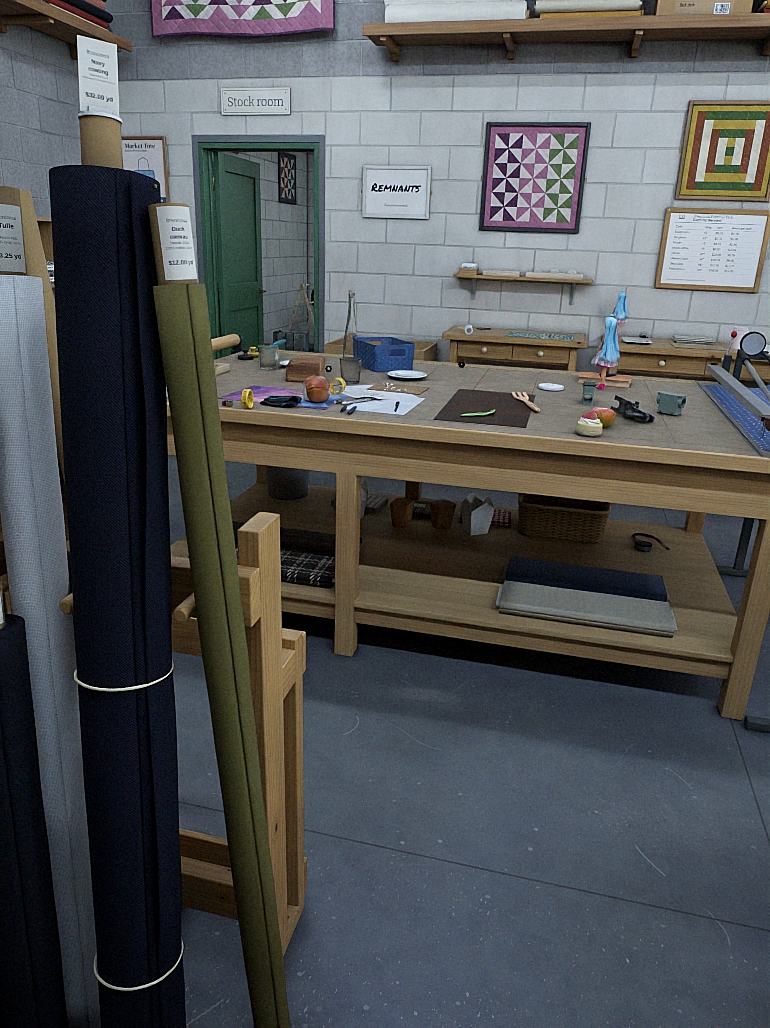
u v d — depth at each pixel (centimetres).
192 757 213.0
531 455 226.5
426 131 472.3
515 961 155.4
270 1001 130.3
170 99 504.7
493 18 414.1
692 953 158.4
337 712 235.9
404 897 169.8
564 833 190.1
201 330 97.8
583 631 246.1
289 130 492.5
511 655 272.3
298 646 140.1
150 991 119.8
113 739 108.6
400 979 150.7
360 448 239.5
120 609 104.7
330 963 153.5
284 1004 132.7
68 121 488.5
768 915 168.2
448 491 450.3
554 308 489.4
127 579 104.1
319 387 249.7
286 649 138.6
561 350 454.9
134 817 112.1
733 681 235.0
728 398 287.7
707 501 218.1
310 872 175.7
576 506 342.5
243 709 114.0
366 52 465.4
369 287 514.7
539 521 320.6
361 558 296.6
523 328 498.6
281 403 246.1
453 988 149.2
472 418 238.2
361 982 149.8
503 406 257.7
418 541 315.5
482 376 315.9
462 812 196.1
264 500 357.9
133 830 112.5
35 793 115.6
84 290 94.7
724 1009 146.7
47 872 119.8
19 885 115.4
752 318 462.5
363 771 210.0
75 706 121.7
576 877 176.9
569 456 223.7
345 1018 142.7
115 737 108.6
